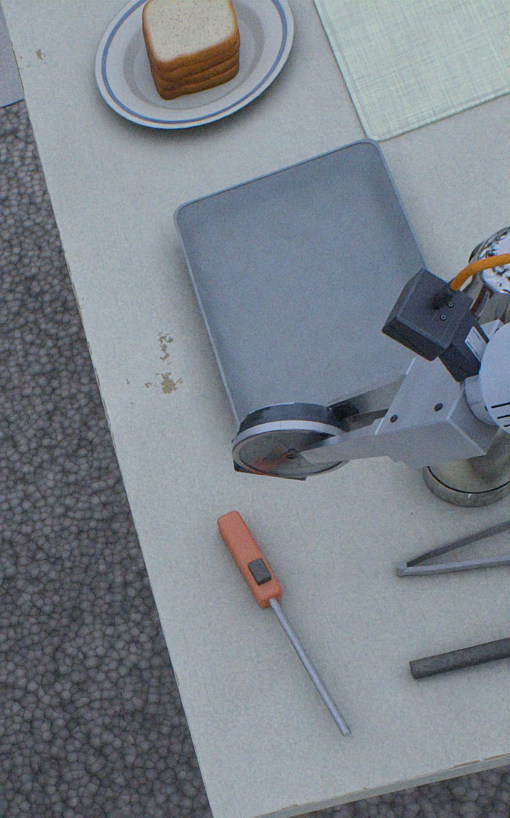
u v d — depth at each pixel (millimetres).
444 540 1101
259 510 1159
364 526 1125
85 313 1312
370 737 1039
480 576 1079
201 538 1160
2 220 2426
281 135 1349
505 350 730
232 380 1210
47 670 1978
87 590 2025
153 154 1383
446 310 741
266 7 1410
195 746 1072
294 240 1279
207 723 1078
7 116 2540
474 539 1088
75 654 1979
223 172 1347
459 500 1100
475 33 1336
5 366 2271
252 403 1204
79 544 2068
